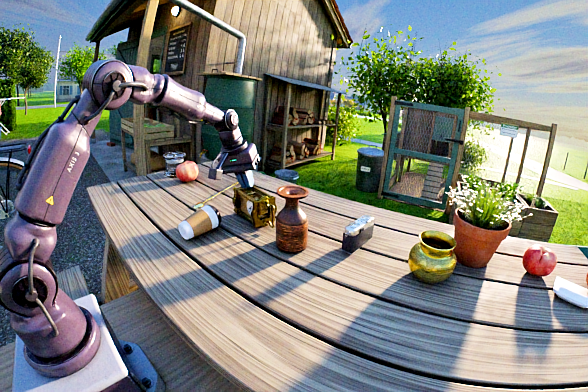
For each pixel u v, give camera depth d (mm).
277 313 338
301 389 210
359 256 553
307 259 508
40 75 5701
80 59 6959
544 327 322
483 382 231
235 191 622
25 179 89
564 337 284
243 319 304
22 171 87
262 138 3240
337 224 700
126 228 404
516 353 275
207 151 2060
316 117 4578
